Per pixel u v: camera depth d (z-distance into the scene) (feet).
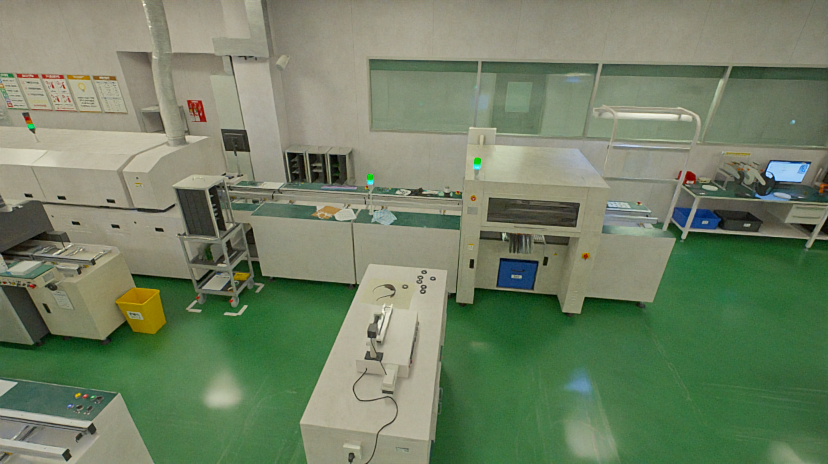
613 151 19.280
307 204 15.967
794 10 15.789
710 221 18.432
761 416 10.421
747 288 15.468
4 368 11.678
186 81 22.845
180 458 9.317
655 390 11.137
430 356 7.839
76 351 12.295
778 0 15.714
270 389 11.077
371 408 6.776
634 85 23.218
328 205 15.895
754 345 12.724
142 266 15.323
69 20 20.024
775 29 16.159
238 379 11.378
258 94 19.264
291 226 14.143
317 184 16.900
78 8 19.684
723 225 18.497
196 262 13.837
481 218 12.504
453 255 13.761
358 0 17.788
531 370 11.747
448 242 13.548
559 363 11.995
